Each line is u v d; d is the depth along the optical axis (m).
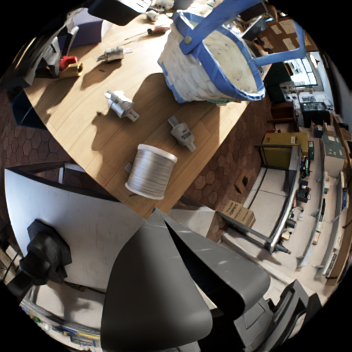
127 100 0.124
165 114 0.174
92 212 0.263
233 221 1.138
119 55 0.102
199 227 0.430
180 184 0.207
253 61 0.103
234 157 1.417
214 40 0.098
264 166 1.747
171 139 0.186
